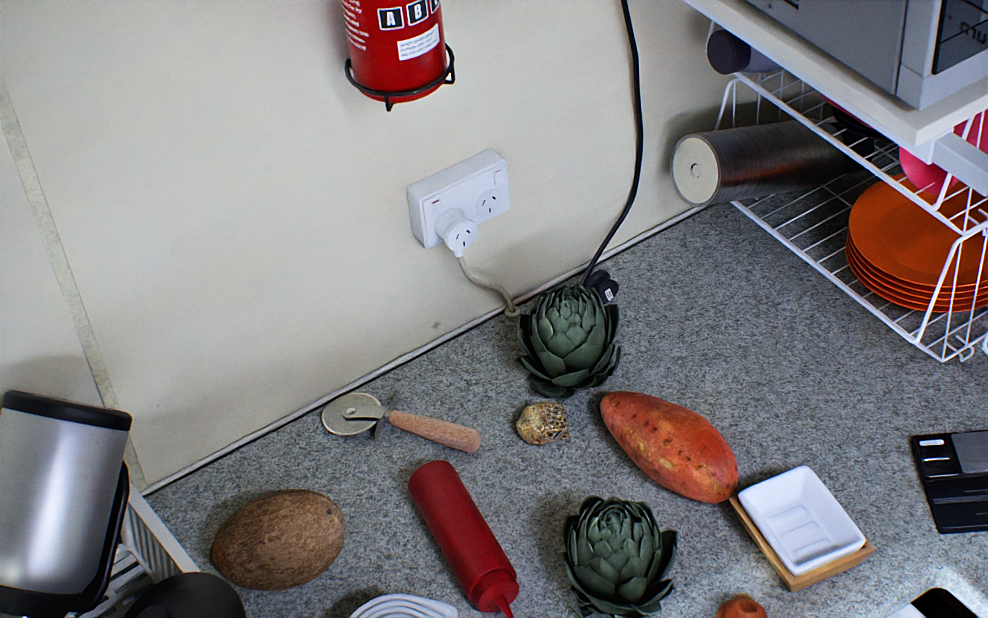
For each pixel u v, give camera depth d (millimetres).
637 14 1737
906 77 1342
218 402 1697
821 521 1580
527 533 1626
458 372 1807
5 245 1427
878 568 1563
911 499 1624
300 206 1608
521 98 1705
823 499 1577
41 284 1475
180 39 1412
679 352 1806
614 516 1486
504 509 1652
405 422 1729
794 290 1870
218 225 1559
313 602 1580
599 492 1660
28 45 1328
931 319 1818
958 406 1715
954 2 1281
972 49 1334
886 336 1802
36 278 1468
